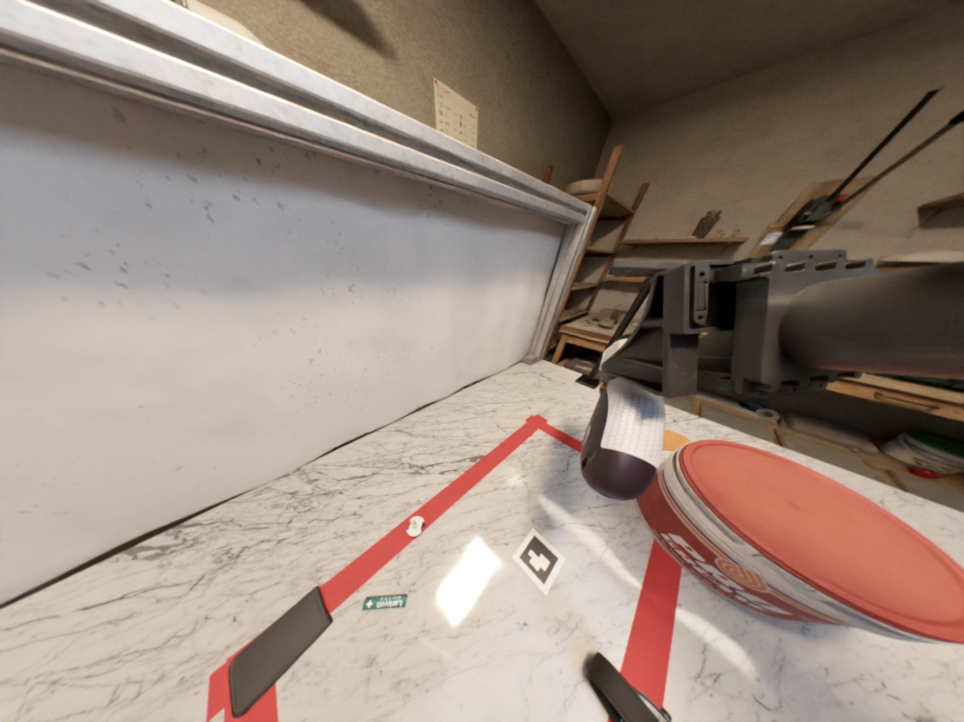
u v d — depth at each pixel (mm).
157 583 223
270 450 298
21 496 181
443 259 320
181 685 171
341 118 160
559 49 888
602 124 1302
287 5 453
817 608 166
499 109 853
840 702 174
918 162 848
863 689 180
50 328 145
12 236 123
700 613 216
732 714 168
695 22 791
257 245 191
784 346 96
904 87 807
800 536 189
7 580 201
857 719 168
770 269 90
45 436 171
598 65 978
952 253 797
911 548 183
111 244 145
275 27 457
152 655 183
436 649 191
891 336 72
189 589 219
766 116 1010
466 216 310
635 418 143
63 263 137
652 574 242
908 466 1041
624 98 1167
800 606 178
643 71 999
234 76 125
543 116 1002
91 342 158
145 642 189
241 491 306
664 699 173
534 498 315
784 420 1328
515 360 709
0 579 198
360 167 207
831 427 1229
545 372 673
